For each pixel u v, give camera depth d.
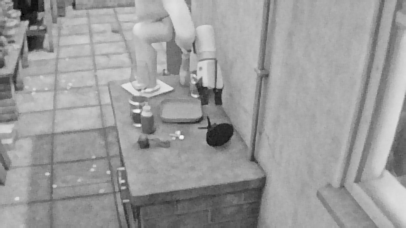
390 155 2.527
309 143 1.161
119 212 2.523
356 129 0.966
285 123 1.296
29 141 3.142
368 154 0.969
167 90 1.998
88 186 2.720
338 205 1.005
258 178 1.468
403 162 2.847
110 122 3.436
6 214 2.433
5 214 2.432
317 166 1.129
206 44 1.615
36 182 2.721
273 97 1.361
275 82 1.334
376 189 1.035
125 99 1.930
